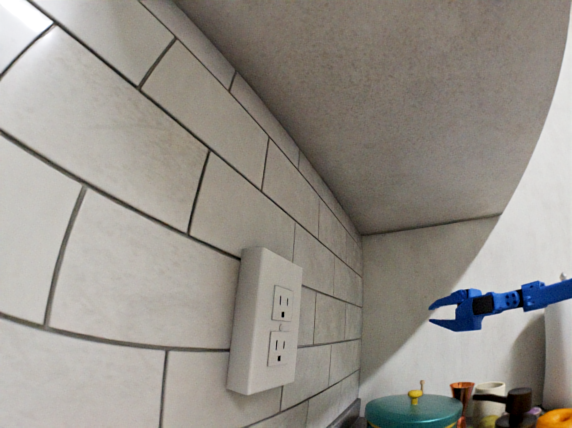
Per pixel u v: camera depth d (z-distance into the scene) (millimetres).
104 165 116
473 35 154
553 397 184
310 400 278
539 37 116
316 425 282
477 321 274
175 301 145
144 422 101
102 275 107
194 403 136
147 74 147
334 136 329
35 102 78
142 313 123
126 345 112
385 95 253
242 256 209
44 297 78
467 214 482
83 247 100
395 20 168
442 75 209
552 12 84
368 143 333
